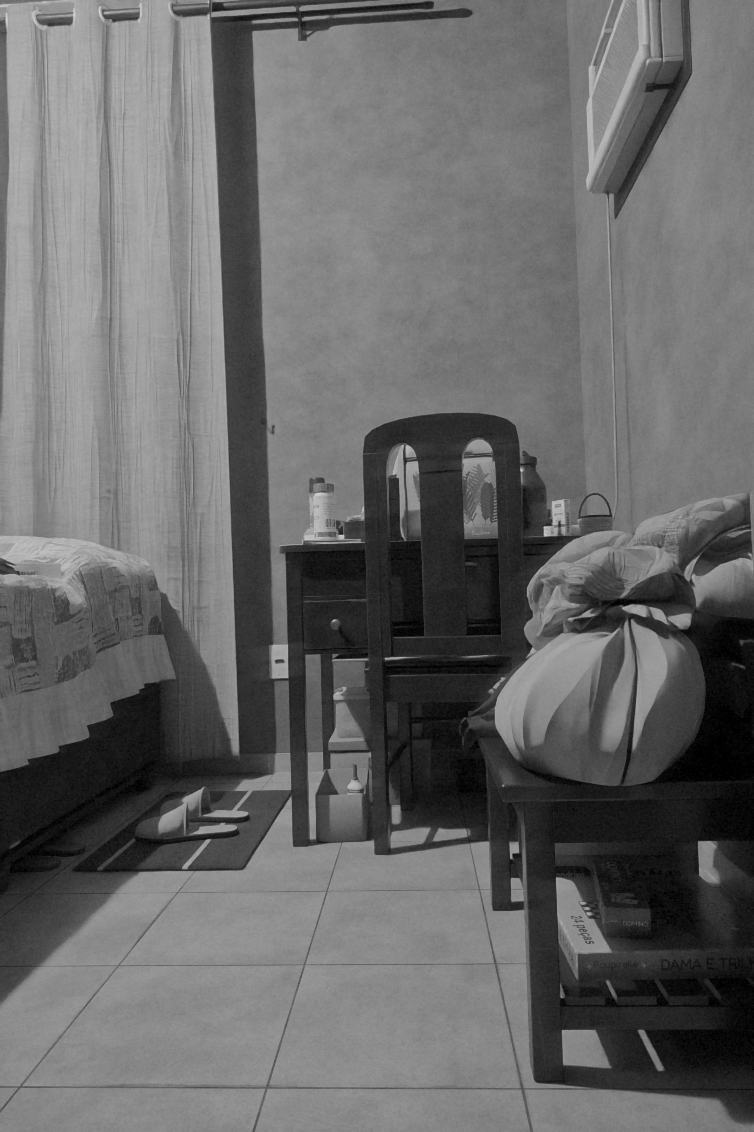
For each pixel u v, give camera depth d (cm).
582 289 266.5
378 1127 88.1
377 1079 96.9
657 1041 103.3
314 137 280.4
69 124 277.1
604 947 101.3
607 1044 102.9
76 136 271.7
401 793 218.4
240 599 275.3
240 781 260.9
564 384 272.1
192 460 268.8
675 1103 90.7
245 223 280.5
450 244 276.2
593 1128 86.9
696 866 145.7
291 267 279.0
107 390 268.5
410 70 279.4
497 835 147.9
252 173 281.1
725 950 99.7
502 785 94.3
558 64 276.6
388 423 184.6
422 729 242.3
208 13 275.2
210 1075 98.7
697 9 156.2
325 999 116.7
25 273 269.2
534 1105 91.1
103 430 266.8
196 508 268.7
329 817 192.2
